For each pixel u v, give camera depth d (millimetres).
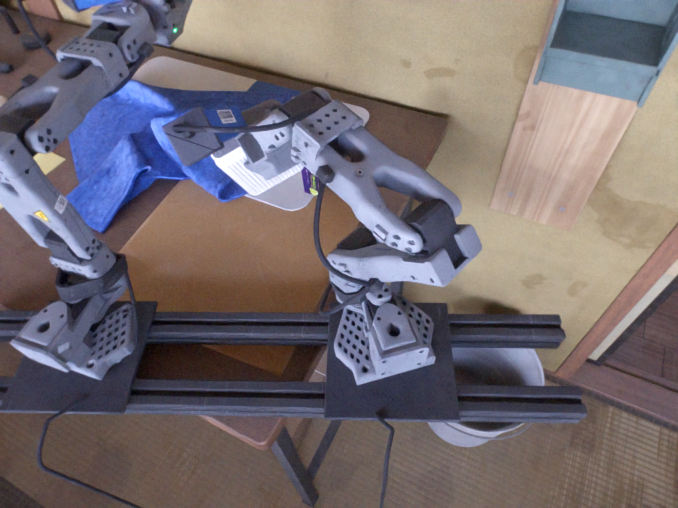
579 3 571
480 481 1109
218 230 674
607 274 912
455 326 534
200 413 507
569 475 1106
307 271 622
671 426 1159
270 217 683
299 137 348
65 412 479
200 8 887
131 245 666
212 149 377
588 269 926
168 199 717
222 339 554
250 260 638
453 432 1049
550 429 1171
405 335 439
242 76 904
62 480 1163
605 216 815
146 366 553
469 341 535
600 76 542
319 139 342
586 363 1265
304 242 652
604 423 1172
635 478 1095
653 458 1118
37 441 1224
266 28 851
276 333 535
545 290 1030
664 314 1342
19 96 409
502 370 1162
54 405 492
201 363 551
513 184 828
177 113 734
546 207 832
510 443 1156
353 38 784
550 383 1241
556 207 822
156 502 1121
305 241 653
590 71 543
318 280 612
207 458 1175
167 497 1126
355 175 341
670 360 1260
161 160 740
